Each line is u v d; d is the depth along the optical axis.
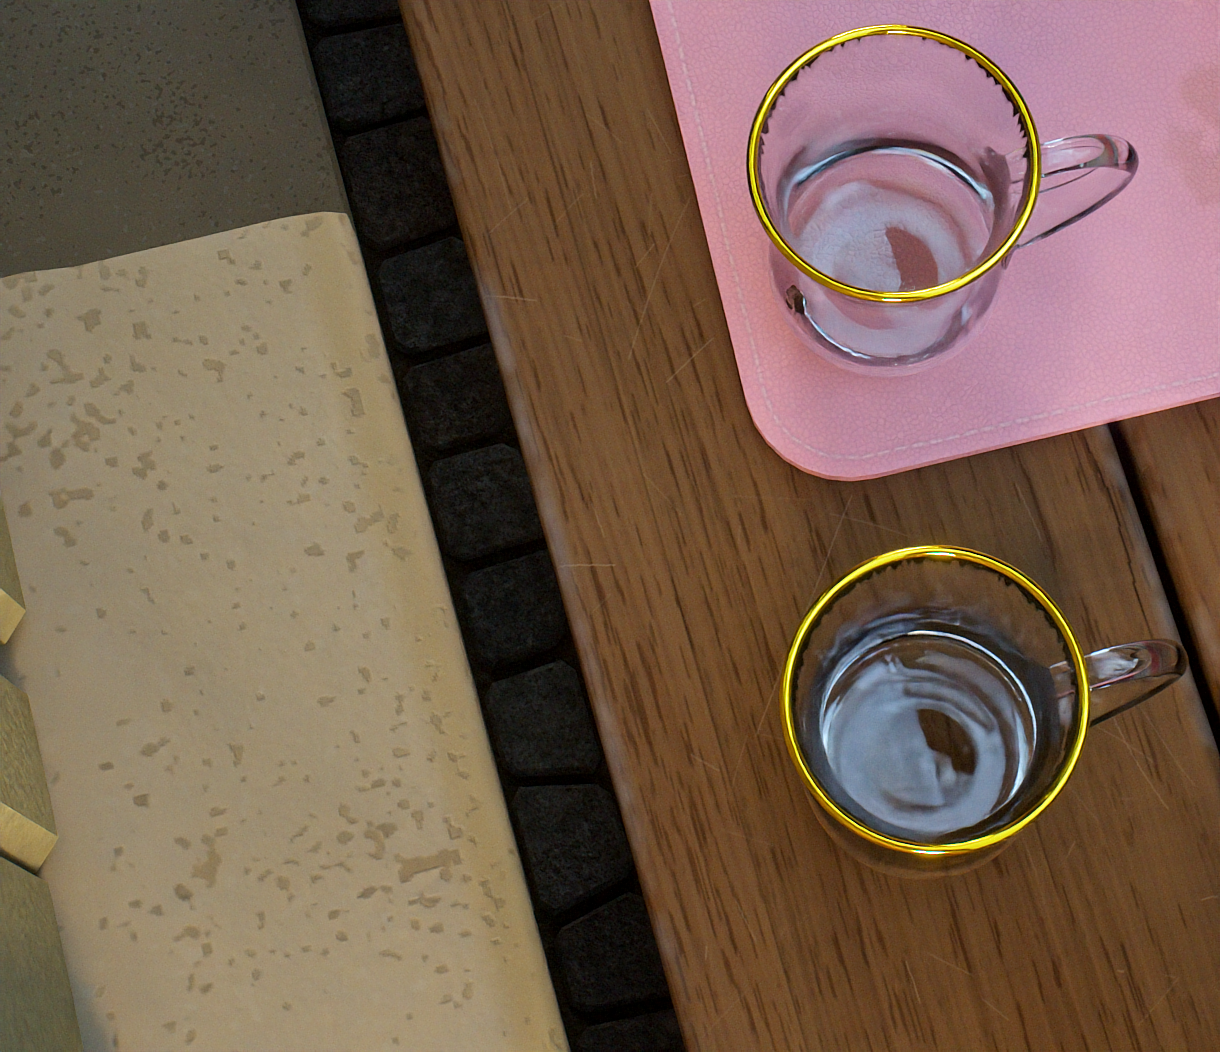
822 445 0.751
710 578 0.744
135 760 0.629
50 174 1.738
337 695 0.642
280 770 0.636
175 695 0.638
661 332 0.764
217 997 0.616
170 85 1.756
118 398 0.659
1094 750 0.733
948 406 0.755
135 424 0.658
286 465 0.658
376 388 0.670
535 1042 0.624
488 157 0.778
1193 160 0.777
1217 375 0.759
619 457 0.754
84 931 0.618
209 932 0.621
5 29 1.766
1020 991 0.714
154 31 1.767
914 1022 0.711
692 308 0.766
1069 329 0.762
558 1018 0.634
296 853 0.630
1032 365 0.759
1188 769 0.731
